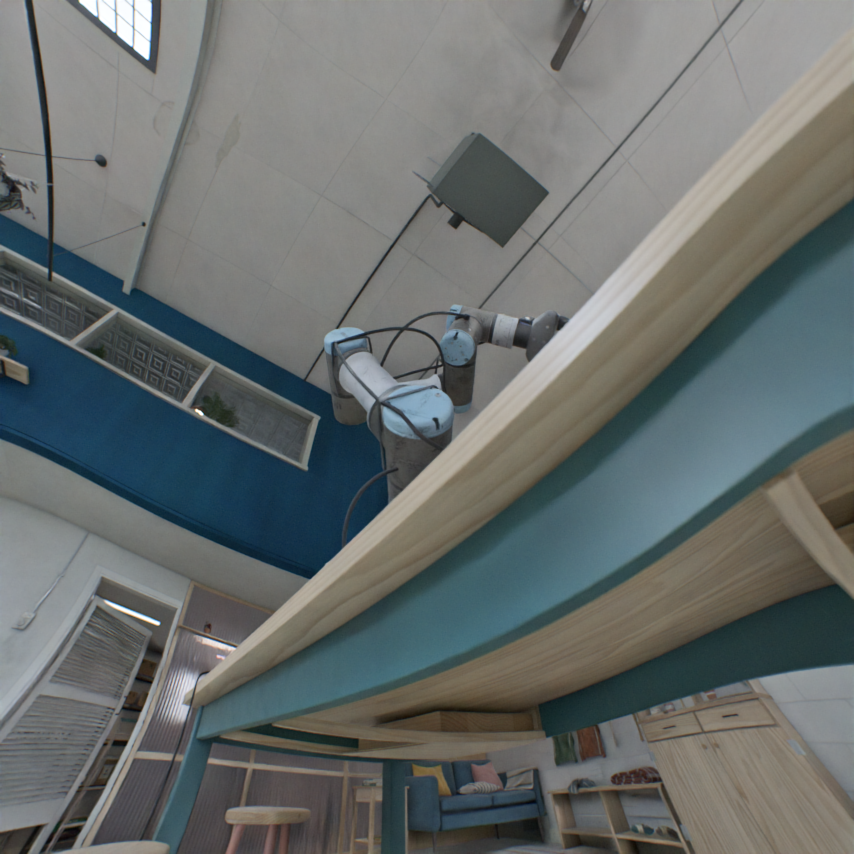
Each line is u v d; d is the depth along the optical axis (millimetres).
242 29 2850
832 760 2090
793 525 180
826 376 137
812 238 164
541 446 269
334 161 3741
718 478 166
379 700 750
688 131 3405
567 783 3208
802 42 3017
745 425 162
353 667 380
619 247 4361
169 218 3946
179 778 799
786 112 150
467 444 287
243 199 3924
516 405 256
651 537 188
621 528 208
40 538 2922
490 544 302
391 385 531
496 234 2992
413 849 2970
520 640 515
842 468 308
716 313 202
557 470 277
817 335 146
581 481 253
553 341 251
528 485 295
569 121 3430
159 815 2430
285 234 4247
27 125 3229
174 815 755
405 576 375
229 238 4209
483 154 2575
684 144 3487
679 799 2323
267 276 4566
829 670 2222
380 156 3733
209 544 3310
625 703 698
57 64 2968
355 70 3118
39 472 2715
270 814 962
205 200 3871
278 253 4390
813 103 141
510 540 285
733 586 485
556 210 4114
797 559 444
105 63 2961
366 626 400
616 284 216
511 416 256
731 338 187
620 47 2980
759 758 2122
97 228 3889
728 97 3219
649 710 2948
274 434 5537
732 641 589
